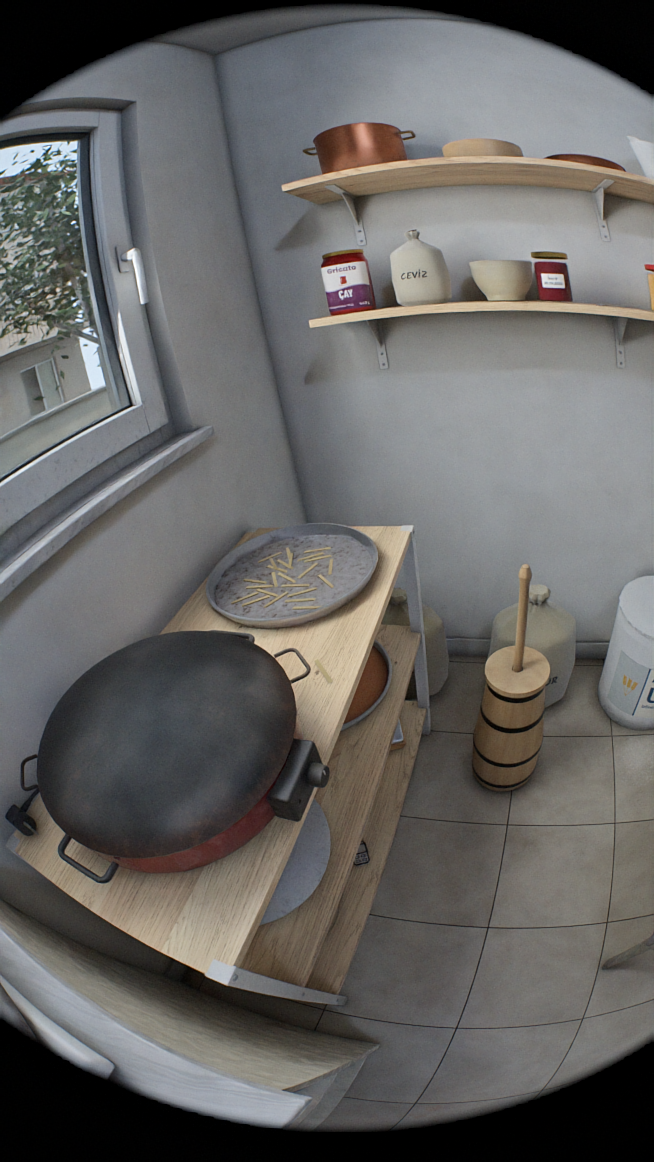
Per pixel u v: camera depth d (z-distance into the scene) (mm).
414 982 744
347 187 839
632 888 791
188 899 413
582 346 1022
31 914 454
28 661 592
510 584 1511
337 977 699
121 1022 188
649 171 516
